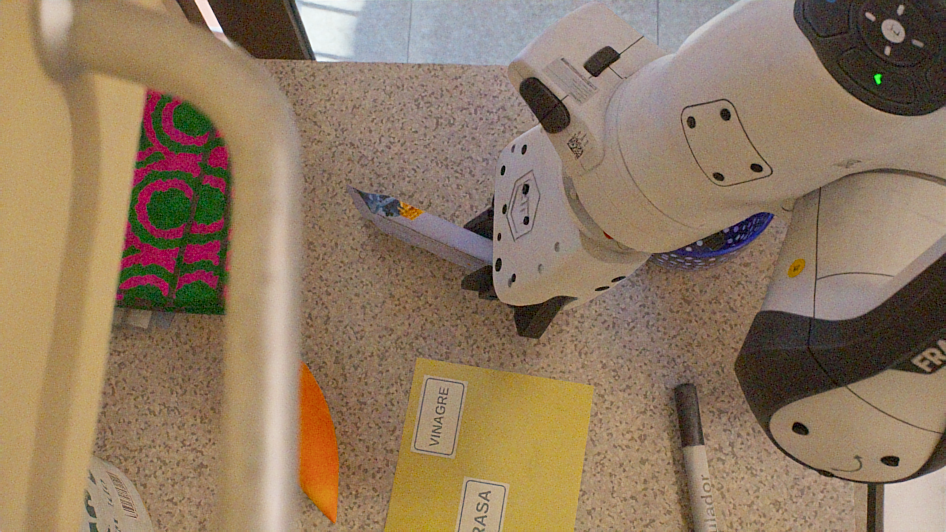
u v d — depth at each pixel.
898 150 0.462
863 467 0.468
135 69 0.178
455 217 0.801
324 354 0.775
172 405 0.769
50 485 0.188
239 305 0.164
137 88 0.223
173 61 0.175
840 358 0.436
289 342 0.164
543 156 0.635
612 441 0.749
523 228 0.645
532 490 0.740
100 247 0.207
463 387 0.762
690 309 0.774
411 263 0.792
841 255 0.472
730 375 0.759
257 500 0.155
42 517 0.185
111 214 0.211
